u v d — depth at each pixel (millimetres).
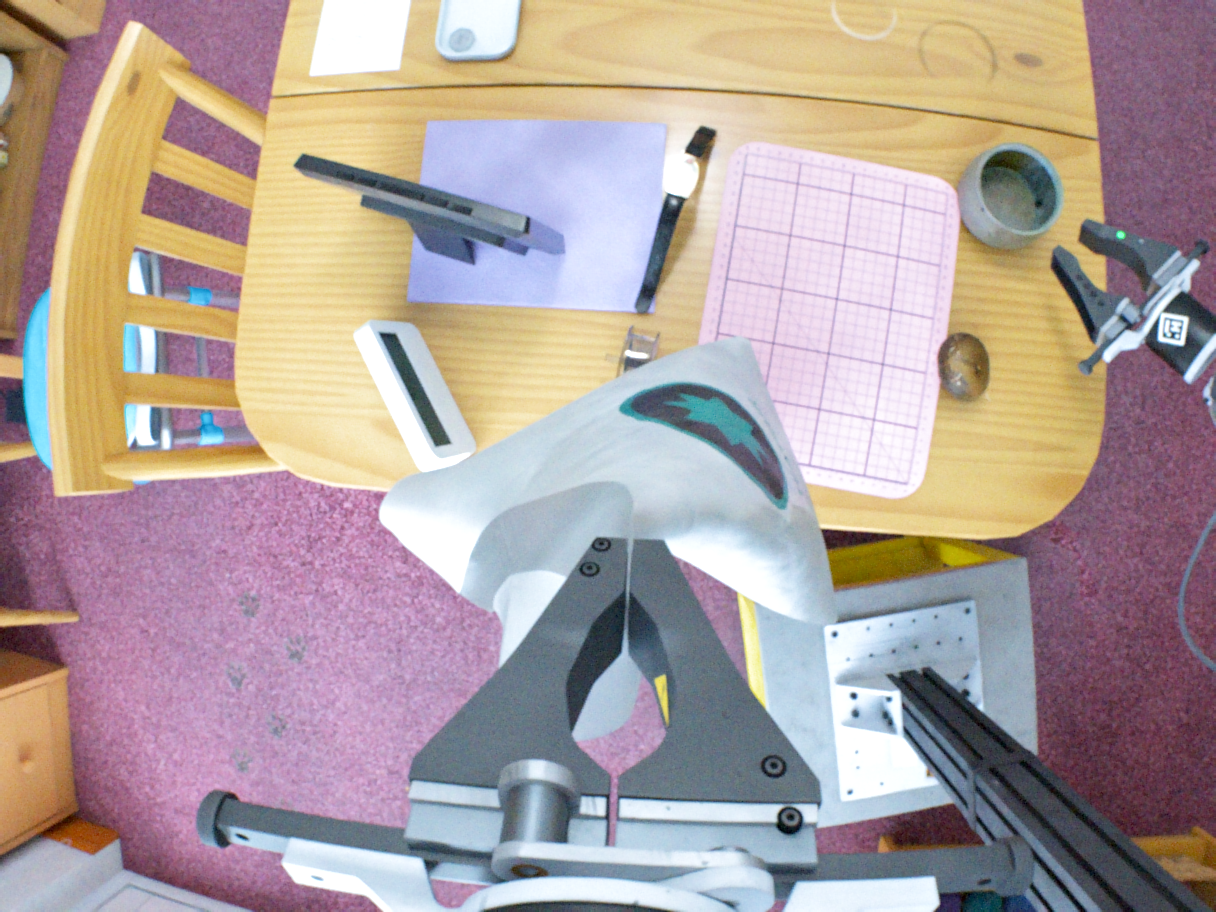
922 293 632
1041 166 576
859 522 642
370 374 691
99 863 1464
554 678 167
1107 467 1305
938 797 889
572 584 191
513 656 172
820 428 643
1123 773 1292
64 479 569
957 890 135
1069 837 439
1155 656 1287
